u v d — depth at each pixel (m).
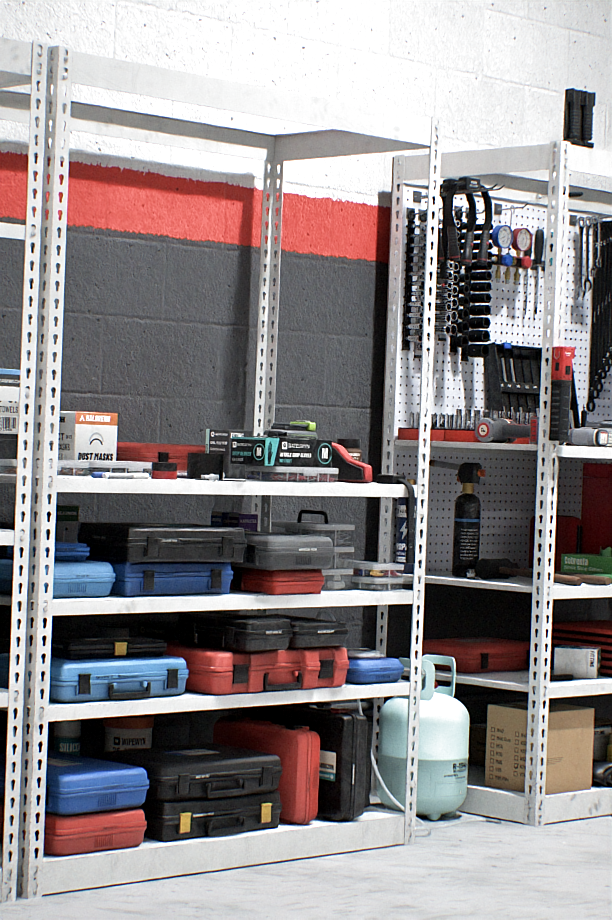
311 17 6.314
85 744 5.833
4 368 5.614
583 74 7.158
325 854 5.497
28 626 4.879
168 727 6.030
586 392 7.113
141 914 4.749
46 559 4.868
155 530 5.108
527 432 6.196
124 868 5.052
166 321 5.978
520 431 6.211
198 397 6.066
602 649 6.432
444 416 6.572
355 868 5.356
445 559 6.676
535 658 6.535
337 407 6.436
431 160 5.677
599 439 6.292
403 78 6.582
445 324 6.633
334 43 6.381
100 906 4.814
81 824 4.990
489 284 6.644
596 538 6.644
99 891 4.972
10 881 4.828
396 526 6.524
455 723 6.070
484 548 6.797
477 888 5.168
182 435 6.031
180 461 5.596
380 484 5.591
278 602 5.359
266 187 6.117
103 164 5.812
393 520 6.514
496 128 6.876
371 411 6.534
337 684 5.495
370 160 6.497
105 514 5.855
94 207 5.796
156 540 5.099
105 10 5.800
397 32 6.558
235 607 5.262
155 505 5.972
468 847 5.695
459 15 6.742
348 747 5.544
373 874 5.289
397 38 6.559
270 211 6.130
